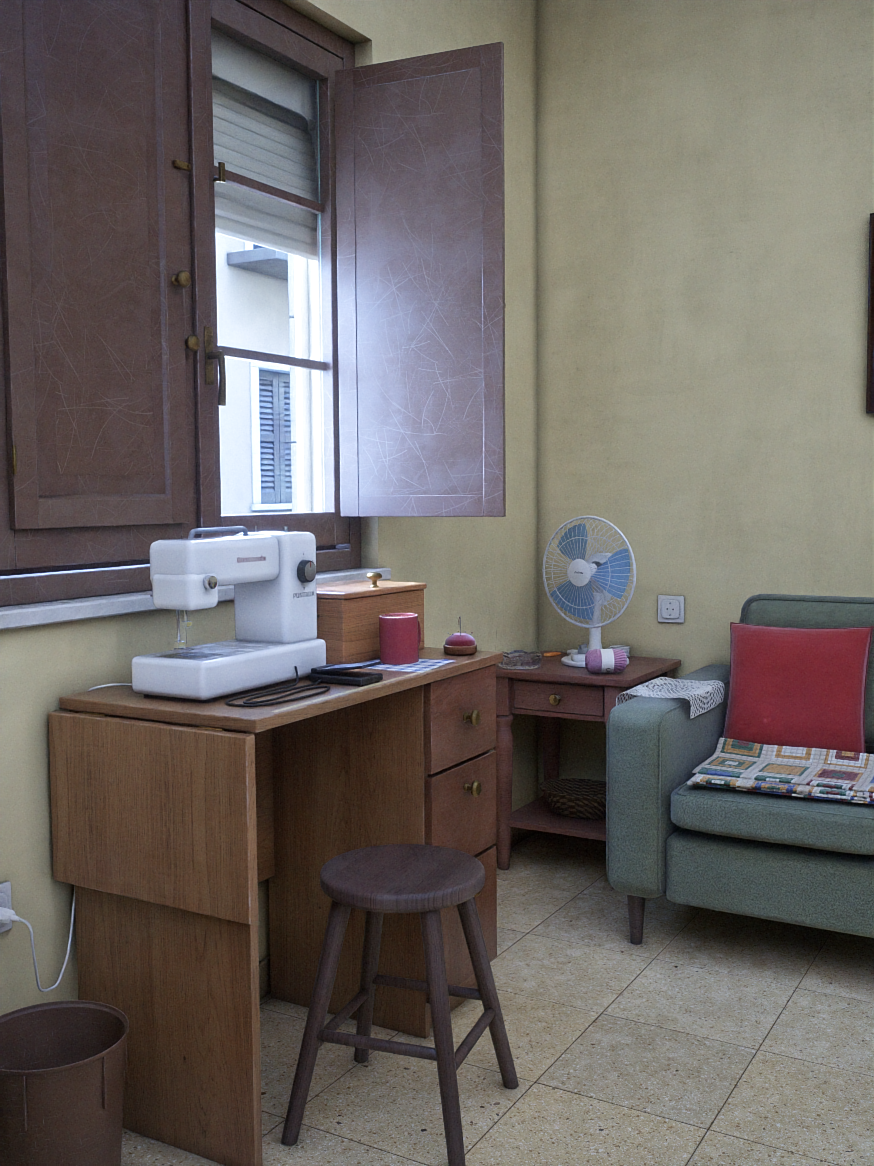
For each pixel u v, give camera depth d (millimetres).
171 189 2315
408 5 2995
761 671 3008
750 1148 1969
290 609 2174
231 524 2530
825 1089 2160
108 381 2187
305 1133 2026
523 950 2825
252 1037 1883
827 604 3090
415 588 2574
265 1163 1937
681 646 3547
